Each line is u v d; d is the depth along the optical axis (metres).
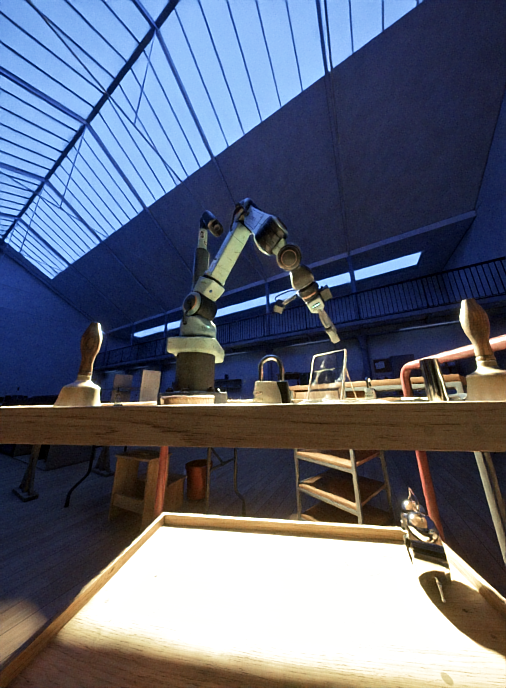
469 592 0.383
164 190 7.422
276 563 0.458
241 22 4.531
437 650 0.297
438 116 4.865
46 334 12.848
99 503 1.702
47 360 12.727
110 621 0.344
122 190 7.762
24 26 4.339
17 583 0.964
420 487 1.895
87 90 5.678
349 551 0.490
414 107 4.846
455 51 4.215
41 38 4.559
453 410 0.169
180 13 4.619
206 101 5.545
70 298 13.639
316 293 0.407
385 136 5.282
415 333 6.233
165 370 11.686
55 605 0.857
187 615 0.351
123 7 4.428
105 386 14.372
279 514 1.497
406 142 5.279
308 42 4.530
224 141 6.071
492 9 3.827
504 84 4.367
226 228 7.928
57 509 1.619
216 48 4.864
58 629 0.329
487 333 0.249
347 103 5.023
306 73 4.843
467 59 4.250
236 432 0.189
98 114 6.255
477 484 1.938
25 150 6.824
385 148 5.438
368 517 1.337
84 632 0.328
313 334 7.226
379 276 8.974
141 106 5.907
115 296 12.449
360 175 5.942
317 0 4.060
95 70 5.313
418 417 0.171
